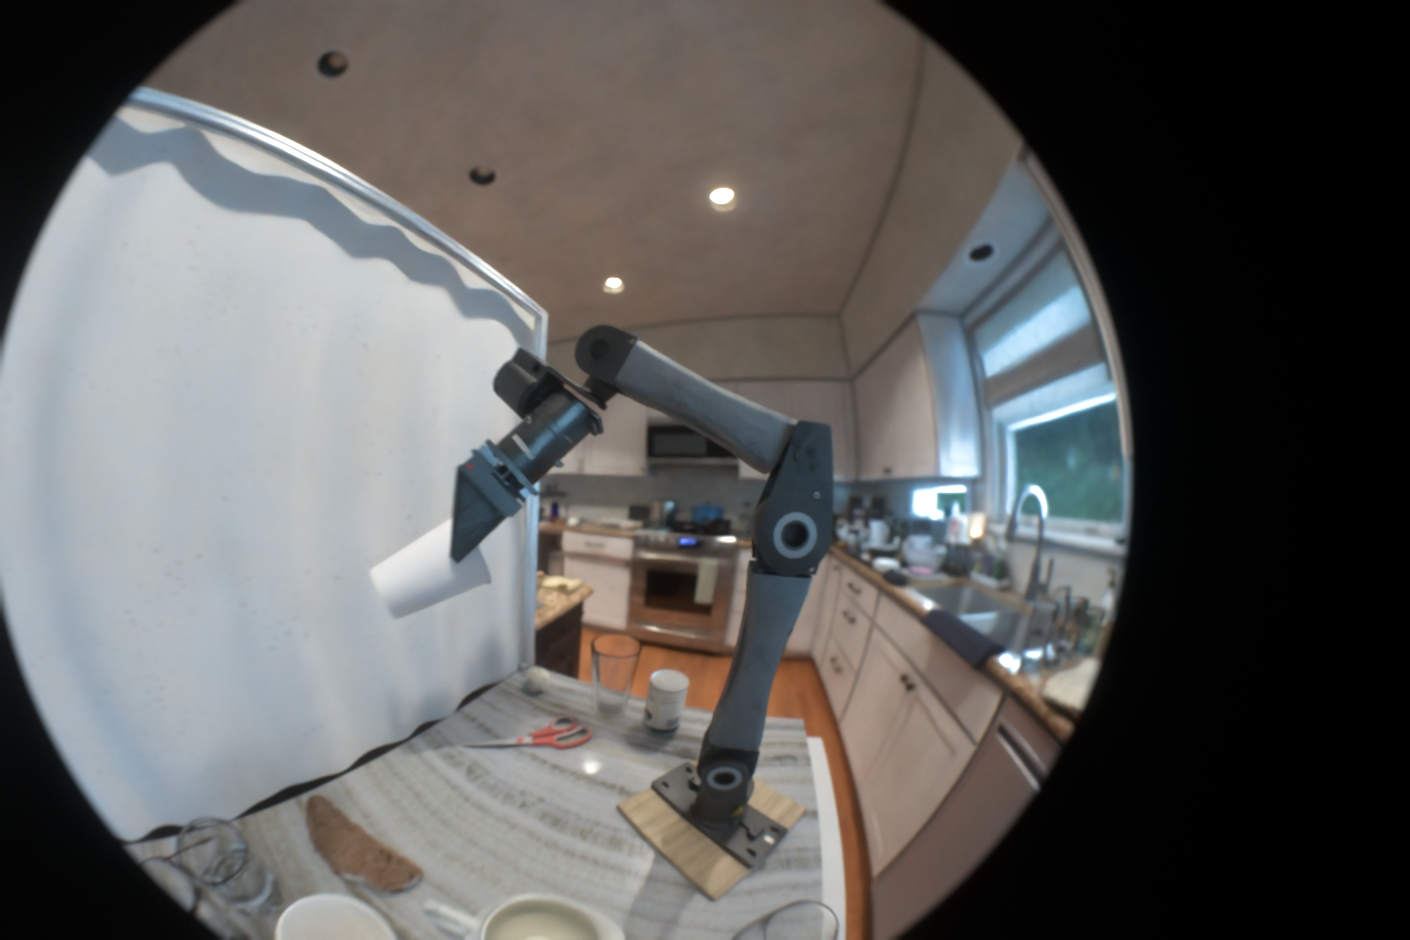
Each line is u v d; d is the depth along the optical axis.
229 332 0.200
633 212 1.349
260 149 0.140
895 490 1.604
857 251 1.126
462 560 0.311
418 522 0.437
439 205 1.285
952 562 0.820
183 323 0.154
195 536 0.184
